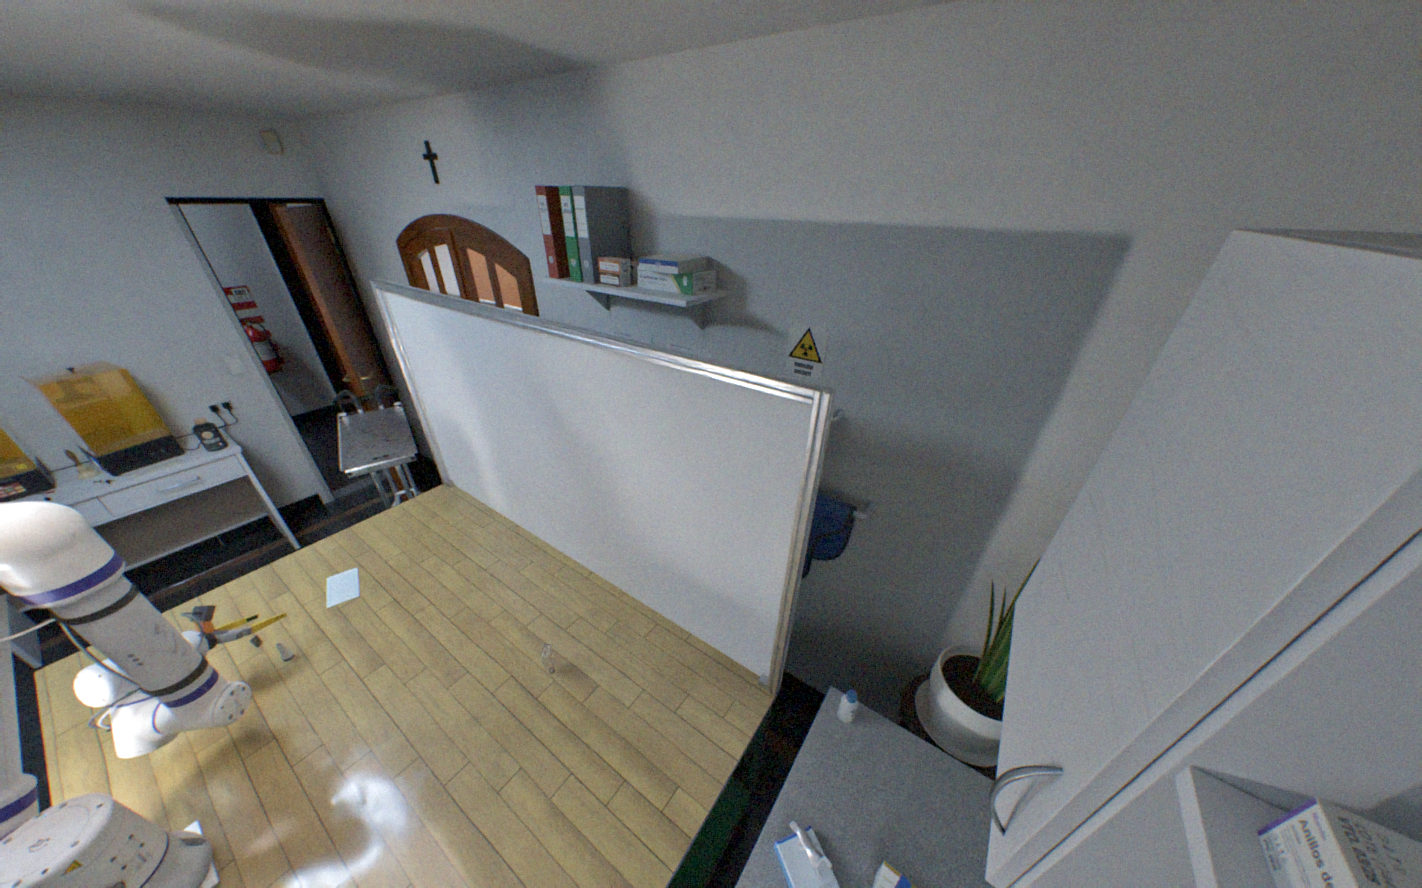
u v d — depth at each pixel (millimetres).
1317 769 267
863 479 1465
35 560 779
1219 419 384
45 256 2133
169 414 2620
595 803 1075
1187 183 813
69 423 2341
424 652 1418
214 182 2484
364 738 1193
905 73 974
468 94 1757
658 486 1253
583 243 1460
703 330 1578
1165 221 847
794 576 1047
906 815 1010
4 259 2050
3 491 2079
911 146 1022
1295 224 764
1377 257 276
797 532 990
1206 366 445
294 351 4343
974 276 1057
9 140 1972
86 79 1684
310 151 2724
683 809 1067
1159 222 852
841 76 1042
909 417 1290
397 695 1296
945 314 1126
